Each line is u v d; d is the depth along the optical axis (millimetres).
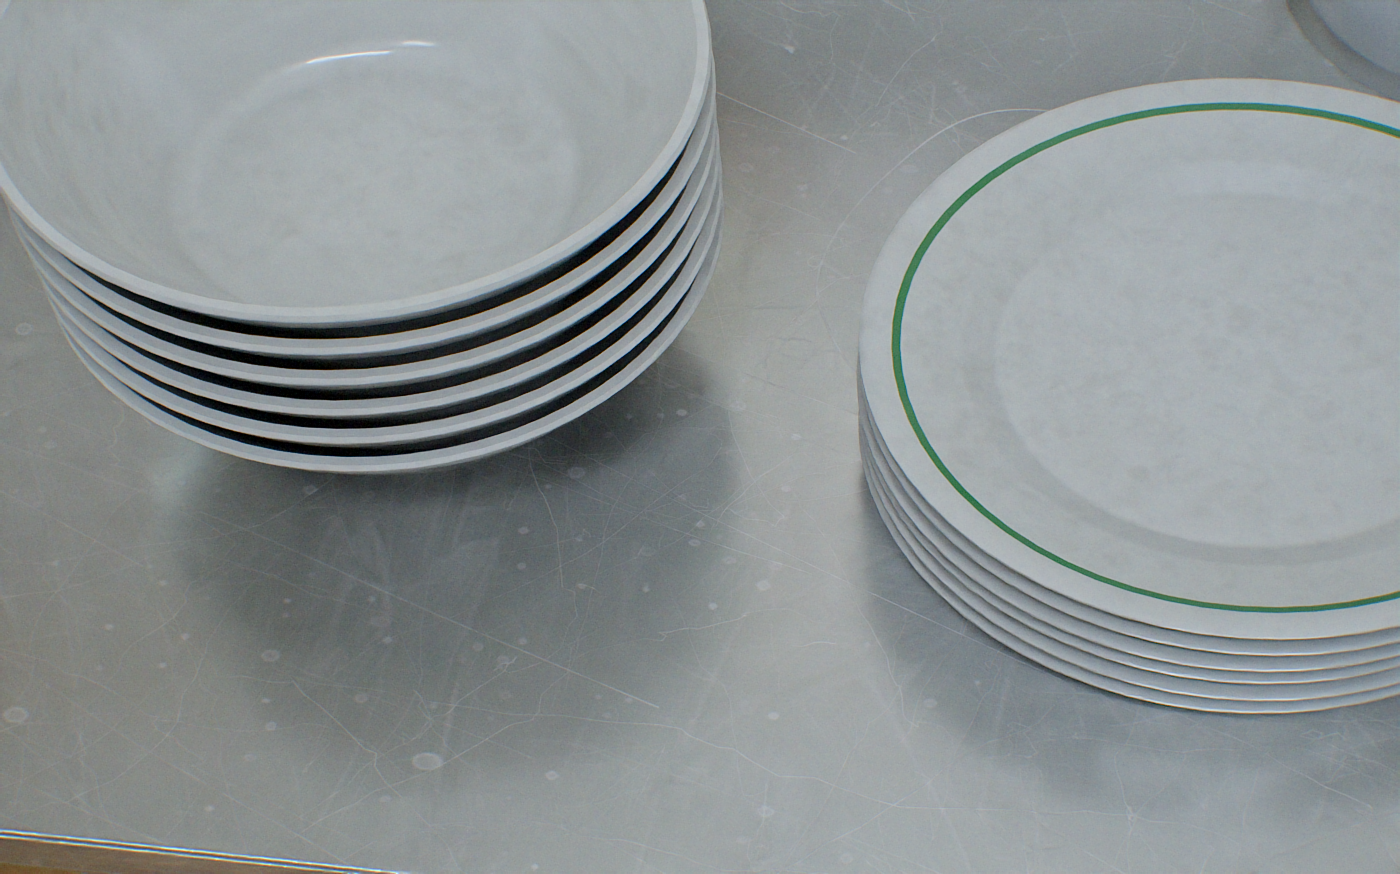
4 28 631
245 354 654
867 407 650
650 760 651
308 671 669
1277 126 687
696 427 704
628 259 625
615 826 642
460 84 679
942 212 674
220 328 614
